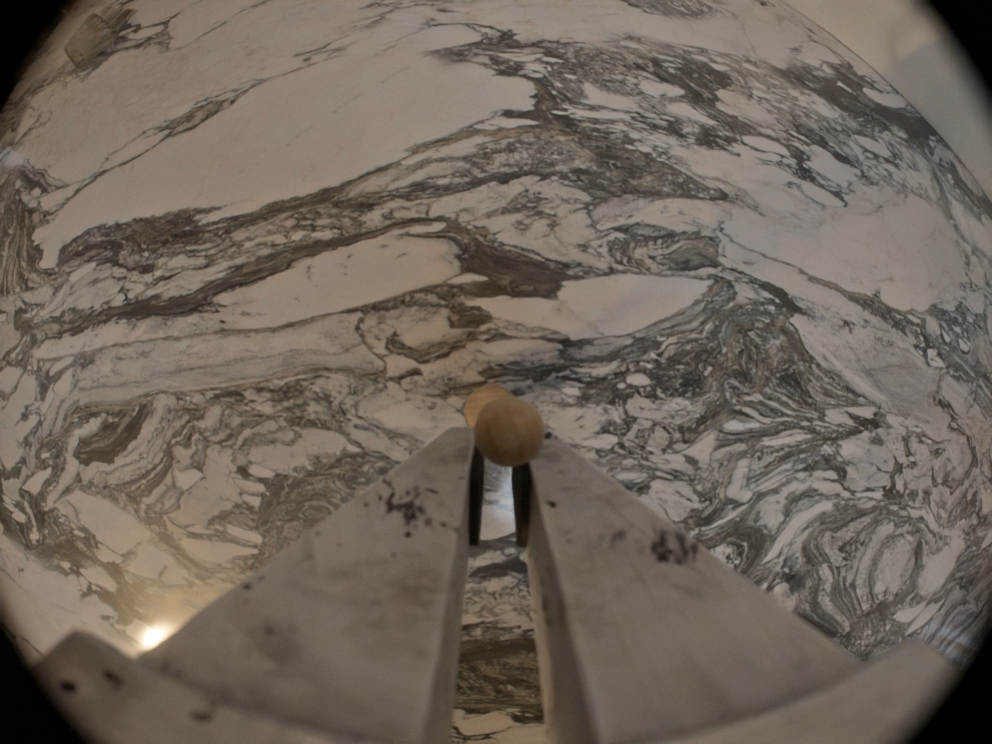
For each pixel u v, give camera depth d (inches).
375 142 7.22
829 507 7.02
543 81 7.47
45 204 6.83
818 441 7.12
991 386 7.61
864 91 8.14
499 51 7.51
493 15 7.60
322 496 6.69
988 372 7.63
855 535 7.00
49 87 7.15
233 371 6.79
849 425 7.18
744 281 7.30
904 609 6.88
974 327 7.70
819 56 8.12
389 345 6.94
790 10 8.28
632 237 7.26
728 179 7.47
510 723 6.44
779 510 6.98
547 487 2.56
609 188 7.32
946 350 7.53
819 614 6.82
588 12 7.73
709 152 7.50
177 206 6.98
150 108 7.15
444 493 2.41
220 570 6.46
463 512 2.25
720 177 7.46
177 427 6.65
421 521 2.02
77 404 6.53
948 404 7.41
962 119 6.80
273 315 6.90
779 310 7.29
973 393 7.51
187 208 6.99
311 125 7.22
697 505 6.93
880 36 6.87
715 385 7.11
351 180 7.15
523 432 2.60
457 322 7.01
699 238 7.32
